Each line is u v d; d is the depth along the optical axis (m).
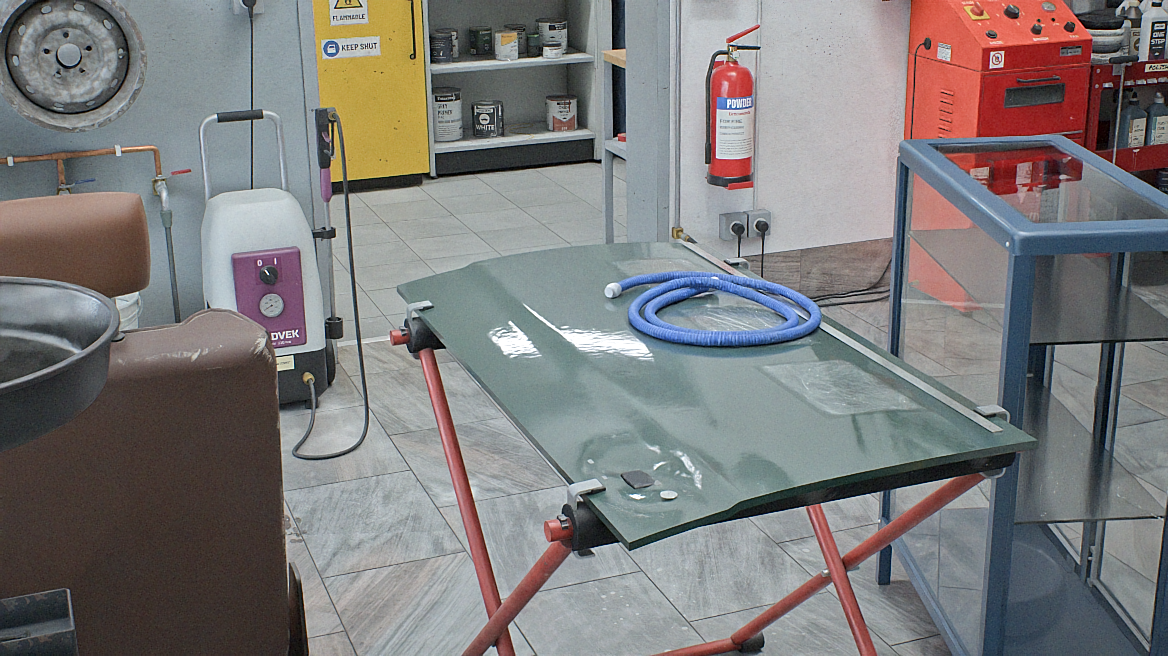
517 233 6.222
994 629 2.665
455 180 7.107
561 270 2.734
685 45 4.921
